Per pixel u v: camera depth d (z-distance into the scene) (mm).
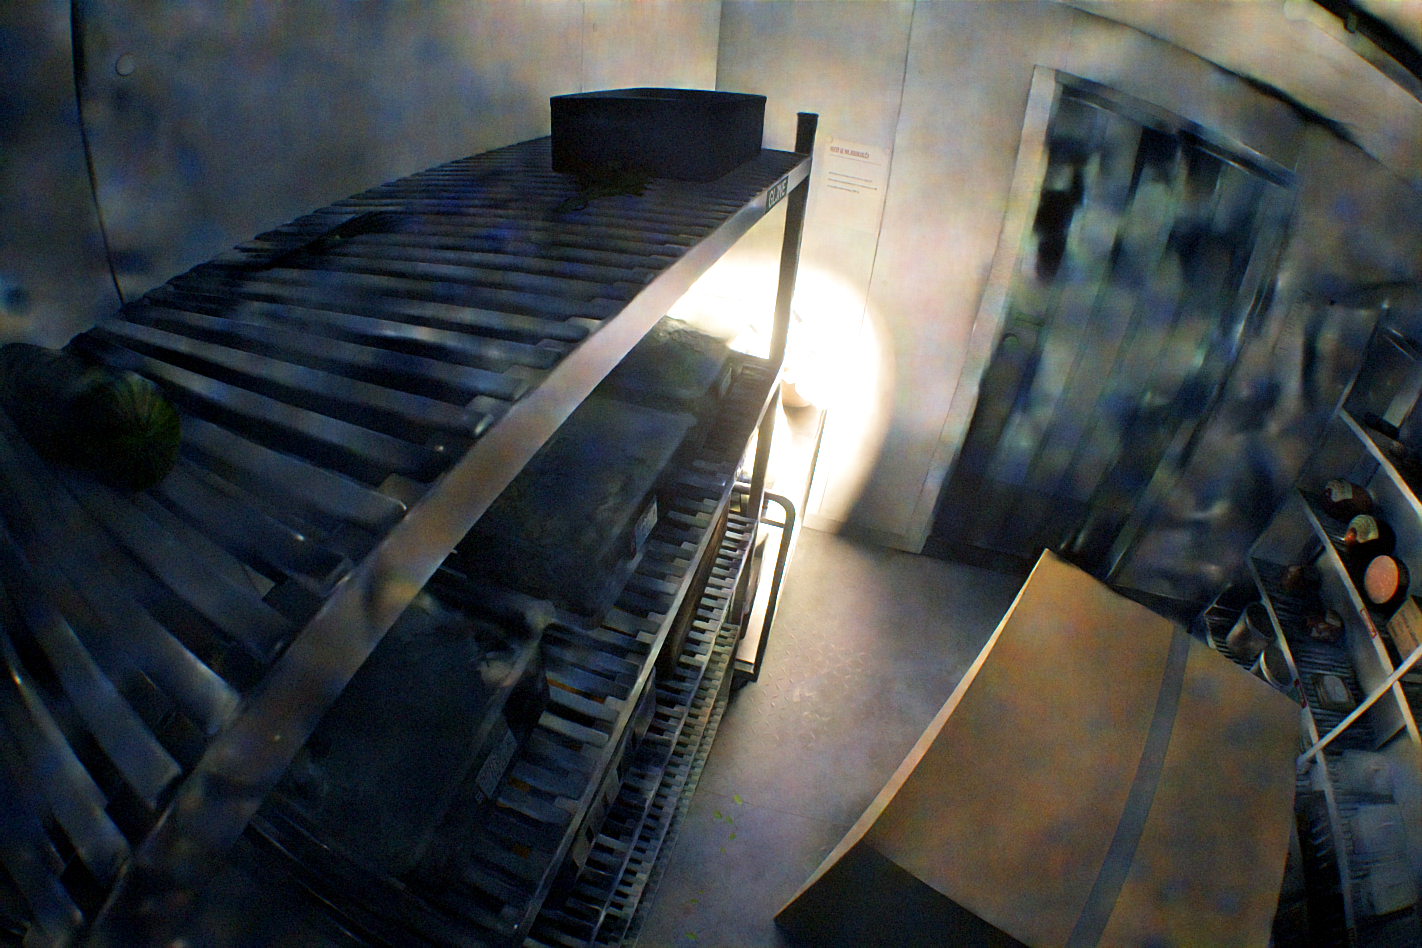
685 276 400
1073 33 1253
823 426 2159
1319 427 1569
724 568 1212
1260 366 1578
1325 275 1278
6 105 149
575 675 541
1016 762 890
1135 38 1178
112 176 280
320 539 639
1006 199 1650
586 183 519
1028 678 1040
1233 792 760
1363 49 348
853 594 2389
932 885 719
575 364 272
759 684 2025
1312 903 838
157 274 363
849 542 2634
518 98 828
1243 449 1774
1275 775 763
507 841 710
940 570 2518
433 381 239
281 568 148
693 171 578
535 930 611
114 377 132
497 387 234
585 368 284
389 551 169
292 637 132
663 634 610
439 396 243
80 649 105
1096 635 1123
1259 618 1806
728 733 1859
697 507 748
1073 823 778
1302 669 1350
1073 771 863
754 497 1291
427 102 643
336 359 252
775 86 1665
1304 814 1159
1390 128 624
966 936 711
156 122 302
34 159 197
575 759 470
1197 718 919
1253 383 1624
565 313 300
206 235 406
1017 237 1705
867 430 2319
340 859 352
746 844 1542
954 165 1645
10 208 191
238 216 437
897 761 1783
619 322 310
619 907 1113
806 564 2512
